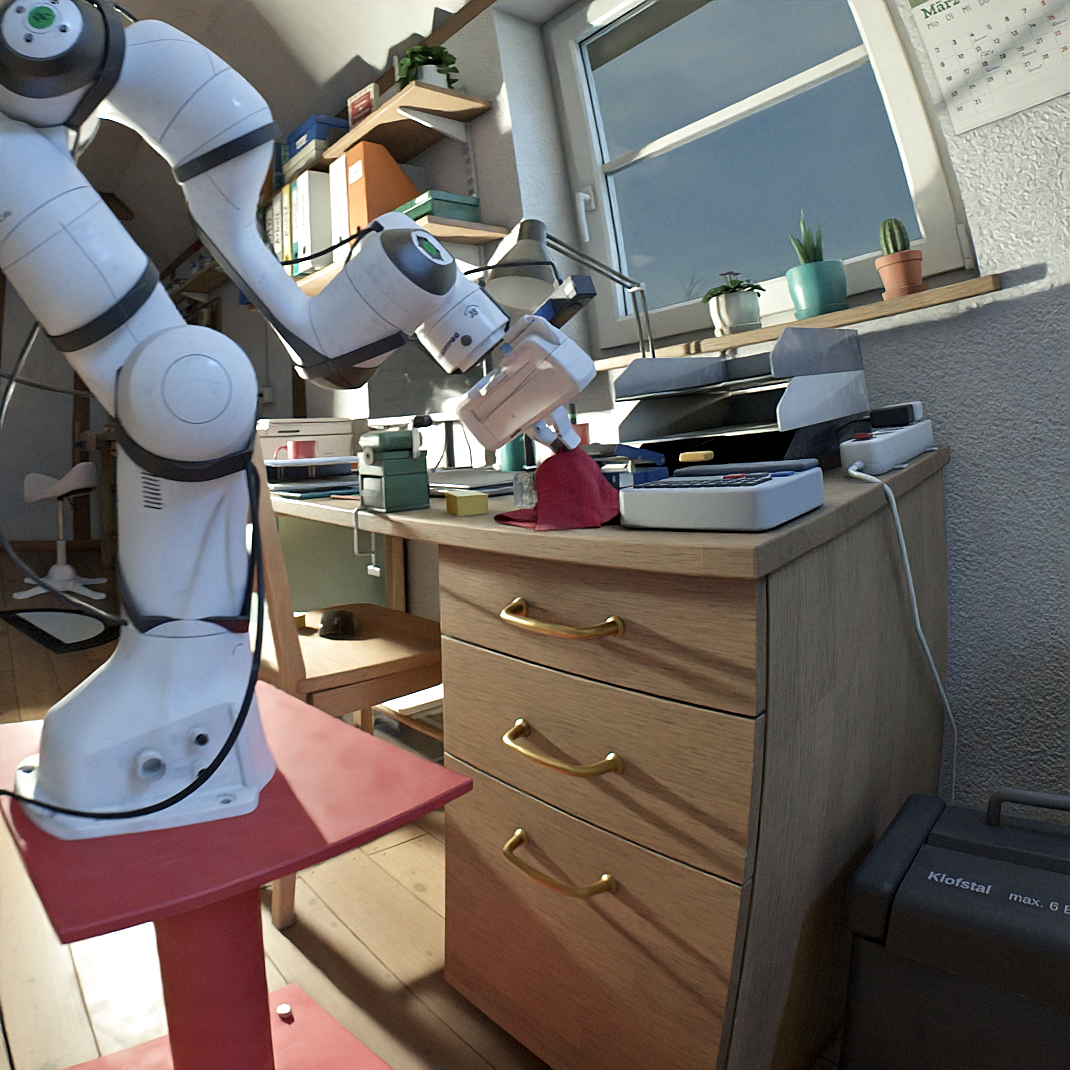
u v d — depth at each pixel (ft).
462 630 2.346
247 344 10.934
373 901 2.809
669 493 1.735
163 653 1.521
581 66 5.883
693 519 1.649
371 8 7.164
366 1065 1.601
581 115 5.773
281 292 2.177
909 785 1.737
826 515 1.565
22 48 1.647
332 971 2.237
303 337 2.154
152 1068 1.548
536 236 3.652
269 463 4.345
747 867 1.177
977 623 2.145
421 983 2.113
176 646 1.530
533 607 2.051
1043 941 0.701
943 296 2.522
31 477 11.315
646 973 1.281
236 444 1.575
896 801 1.659
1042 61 2.116
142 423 1.486
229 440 1.535
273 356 9.952
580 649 1.843
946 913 0.931
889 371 2.824
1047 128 2.126
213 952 1.298
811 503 1.588
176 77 1.946
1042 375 2.100
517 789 1.949
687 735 1.447
